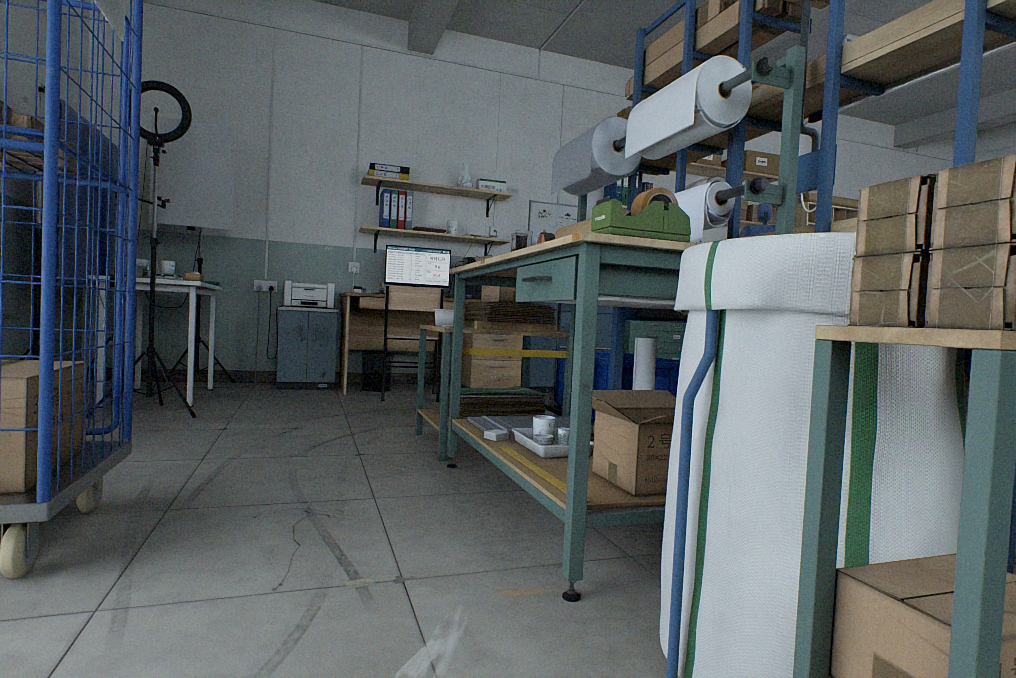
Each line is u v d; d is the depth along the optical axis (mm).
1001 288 488
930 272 548
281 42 4569
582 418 1239
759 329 842
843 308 761
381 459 2392
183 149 3856
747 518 845
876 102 6094
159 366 4399
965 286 515
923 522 762
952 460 771
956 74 5365
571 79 5390
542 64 5290
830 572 625
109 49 4199
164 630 1068
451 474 2217
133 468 2091
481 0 4506
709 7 1912
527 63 5242
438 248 5057
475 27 4930
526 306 2576
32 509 1174
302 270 4700
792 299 789
